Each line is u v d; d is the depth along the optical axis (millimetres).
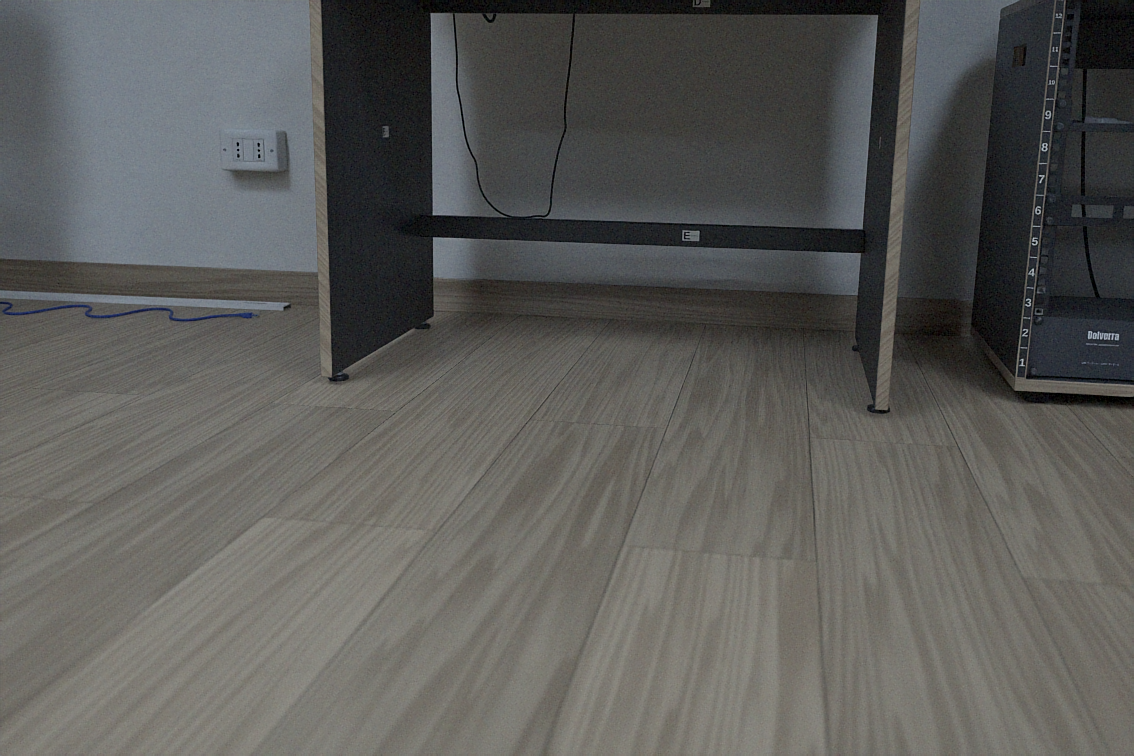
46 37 2491
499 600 1049
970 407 1748
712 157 2303
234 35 2419
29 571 1096
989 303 2007
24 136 2550
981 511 1301
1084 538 1224
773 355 2085
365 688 890
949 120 2211
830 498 1335
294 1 2381
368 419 1629
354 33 1817
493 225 2169
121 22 2455
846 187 2271
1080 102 2165
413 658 938
